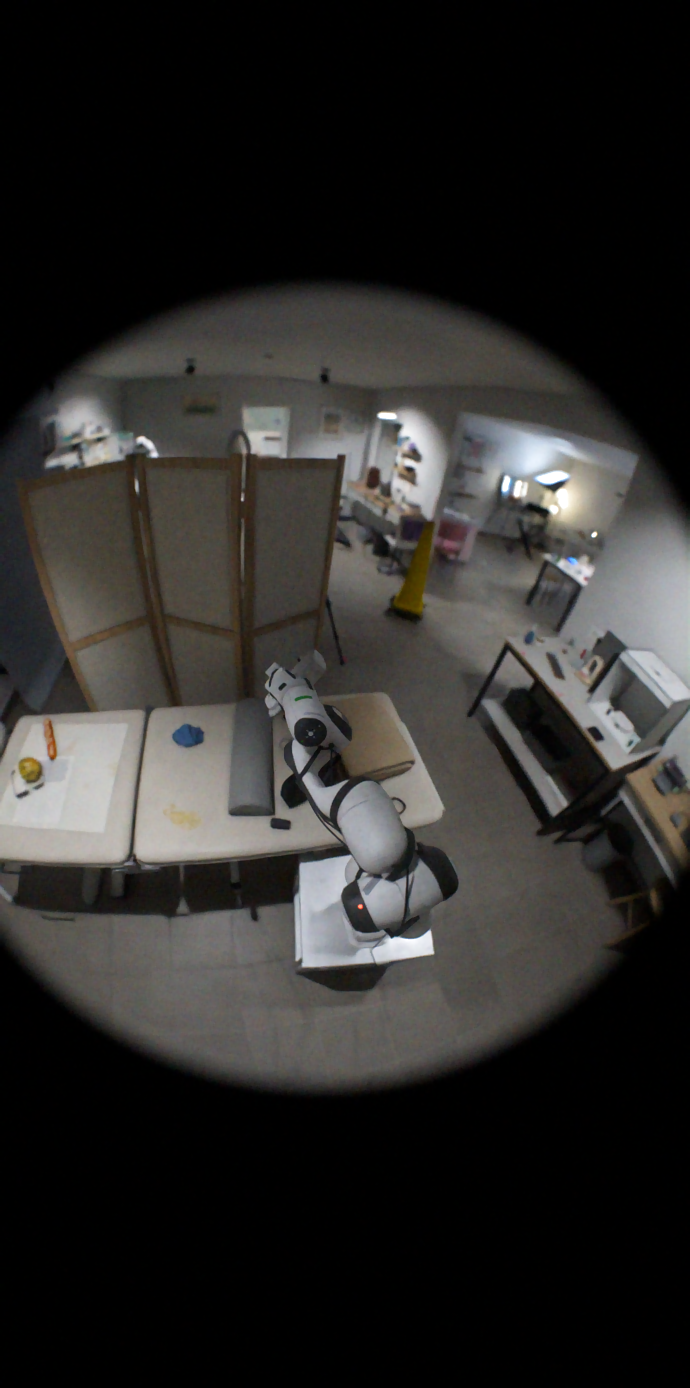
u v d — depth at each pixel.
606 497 5.503
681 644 1.351
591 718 1.606
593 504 5.889
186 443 4.838
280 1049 0.987
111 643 1.433
